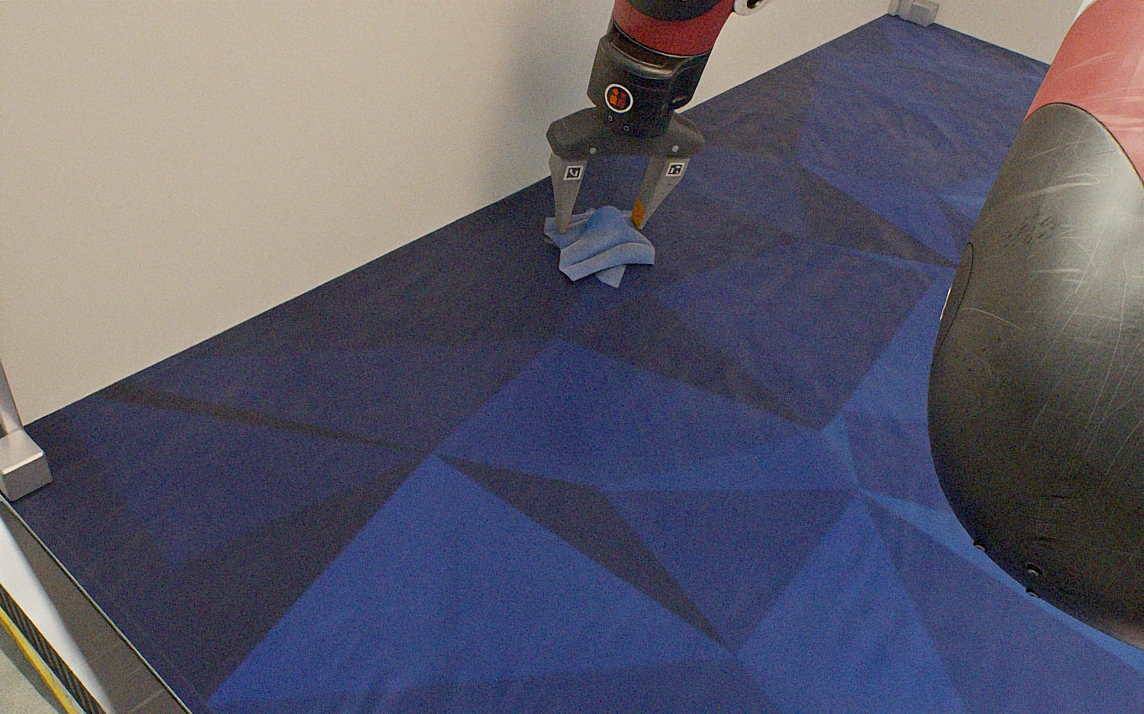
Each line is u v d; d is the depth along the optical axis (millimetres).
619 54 751
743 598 642
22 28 569
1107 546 261
